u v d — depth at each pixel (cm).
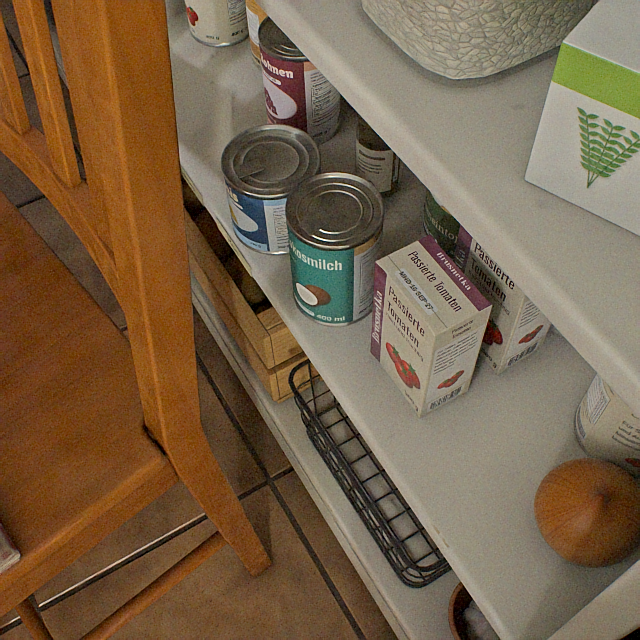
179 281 44.0
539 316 57.0
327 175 60.3
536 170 29.3
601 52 24.3
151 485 59.8
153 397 51.6
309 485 95.2
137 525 99.3
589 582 53.0
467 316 50.5
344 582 94.5
